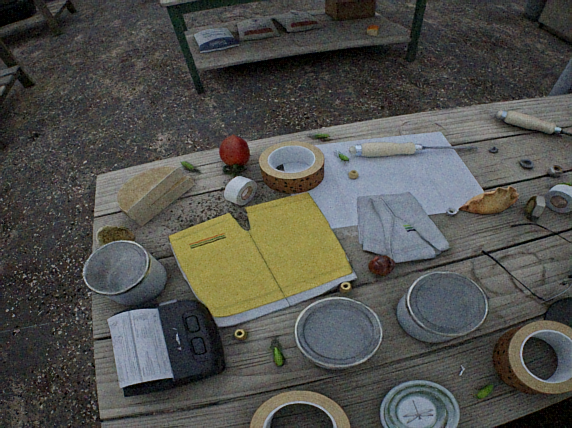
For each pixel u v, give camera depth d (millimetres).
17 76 2284
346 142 694
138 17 3219
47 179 1746
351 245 551
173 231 591
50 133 2012
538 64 2176
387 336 459
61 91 2346
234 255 546
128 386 386
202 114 1969
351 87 2042
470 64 2177
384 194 596
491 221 559
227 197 585
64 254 1439
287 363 447
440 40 2421
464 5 2933
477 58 2230
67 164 1805
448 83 2031
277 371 441
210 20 2925
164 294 520
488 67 2149
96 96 2231
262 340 469
